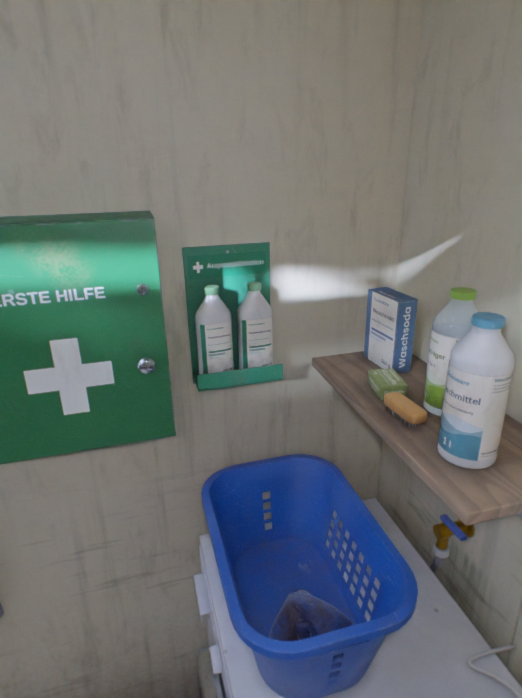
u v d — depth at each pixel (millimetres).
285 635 929
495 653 1015
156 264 883
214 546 928
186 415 1182
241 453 1268
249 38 928
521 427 846
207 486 1099
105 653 1385
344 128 1038
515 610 939
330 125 1028
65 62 862
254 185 1029
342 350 1240
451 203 976
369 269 1177
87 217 879
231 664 935
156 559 1316
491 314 692
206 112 953
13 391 895
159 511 1262
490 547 987
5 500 1131
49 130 892
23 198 919
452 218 978
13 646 1287
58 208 941
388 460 1368
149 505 1247
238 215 1042
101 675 1411
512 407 880
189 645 1467
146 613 1375
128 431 989
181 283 1061
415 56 1026
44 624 1290
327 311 1187
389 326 1041
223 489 1146
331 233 1116
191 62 915
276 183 1040
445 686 891
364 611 982
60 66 862
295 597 951
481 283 919
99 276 863
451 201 975
